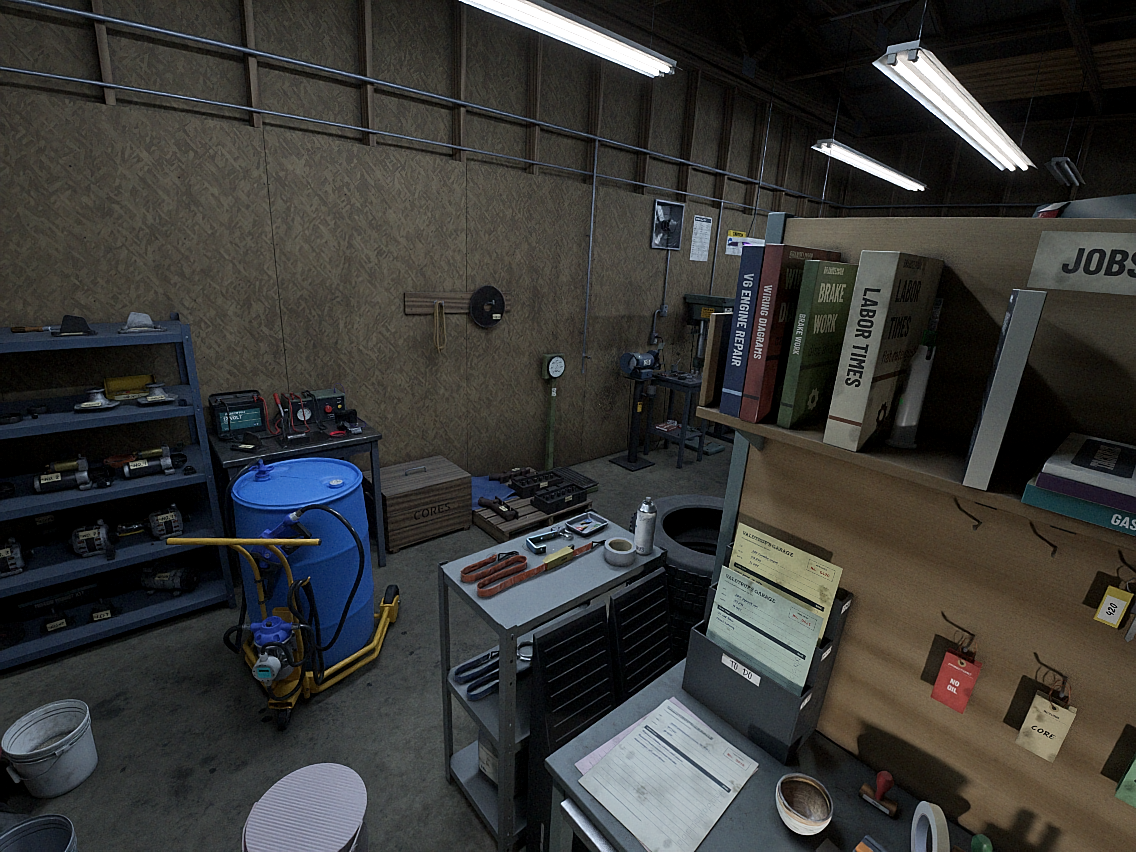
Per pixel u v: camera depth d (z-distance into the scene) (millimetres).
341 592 2174
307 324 3059
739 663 1025
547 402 4476
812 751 1013
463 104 3262
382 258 3246
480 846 1673
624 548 1745
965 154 6098
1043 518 574
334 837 1364
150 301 2543
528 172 3848
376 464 2958
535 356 4258
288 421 2737
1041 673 761
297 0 2697
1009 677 793
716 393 924
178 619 2600
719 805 897
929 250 789
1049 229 679
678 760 980
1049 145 5515
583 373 4668
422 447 3789
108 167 2307
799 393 800
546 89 3815
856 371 705
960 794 871
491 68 3499
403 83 3161
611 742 1013
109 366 2501
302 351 3080
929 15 4935
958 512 815
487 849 1666
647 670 1660
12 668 2211
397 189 3193
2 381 2256
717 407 915
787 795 898
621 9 3818
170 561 2898
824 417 891
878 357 685
